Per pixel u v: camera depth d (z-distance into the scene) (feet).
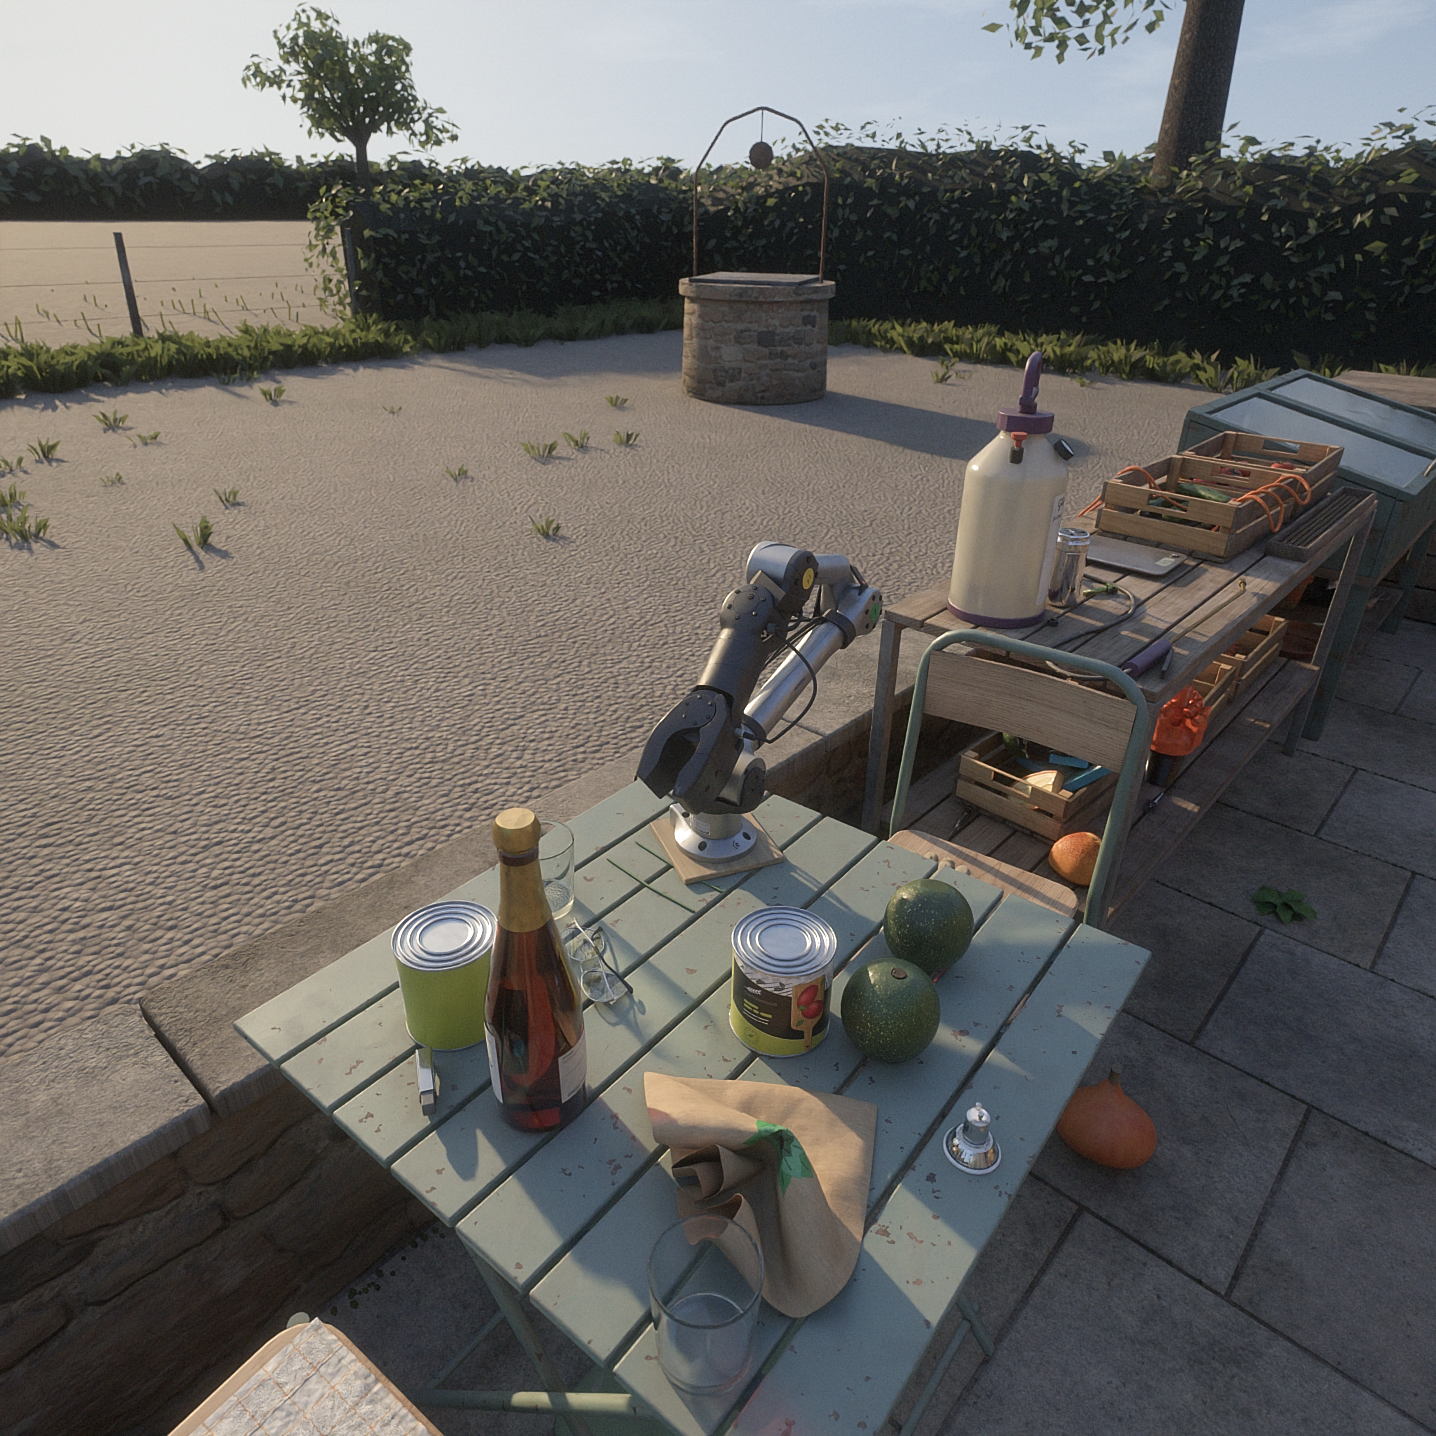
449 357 33.771
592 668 11.289
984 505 5.522
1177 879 7.828
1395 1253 5.028
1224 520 6.770
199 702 10.387
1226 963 6.957
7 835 8.179
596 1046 3.123
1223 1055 6.197
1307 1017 6.499
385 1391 2.992
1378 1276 4.918
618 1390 4.306
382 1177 4.746
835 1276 2.378
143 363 28.017
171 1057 4.262
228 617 12.508
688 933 3.615
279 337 31.321
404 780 9.046
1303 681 8.873
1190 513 6.913
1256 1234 5.132
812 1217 2.433
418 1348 4.542
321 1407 2.950
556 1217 2.594
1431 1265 4.973
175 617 12.483
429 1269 4.880
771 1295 2.362
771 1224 2.580
